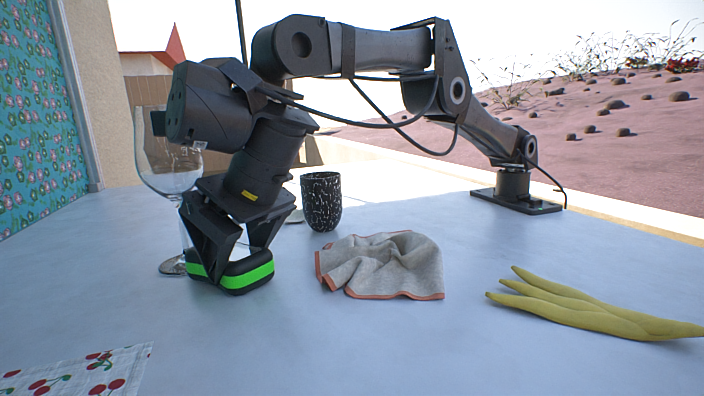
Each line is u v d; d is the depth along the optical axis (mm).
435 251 454
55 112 964
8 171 733
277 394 276
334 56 380
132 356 329
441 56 468
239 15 1129
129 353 333
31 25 901
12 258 593
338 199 613
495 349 312
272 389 281
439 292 397
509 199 719
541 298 375
